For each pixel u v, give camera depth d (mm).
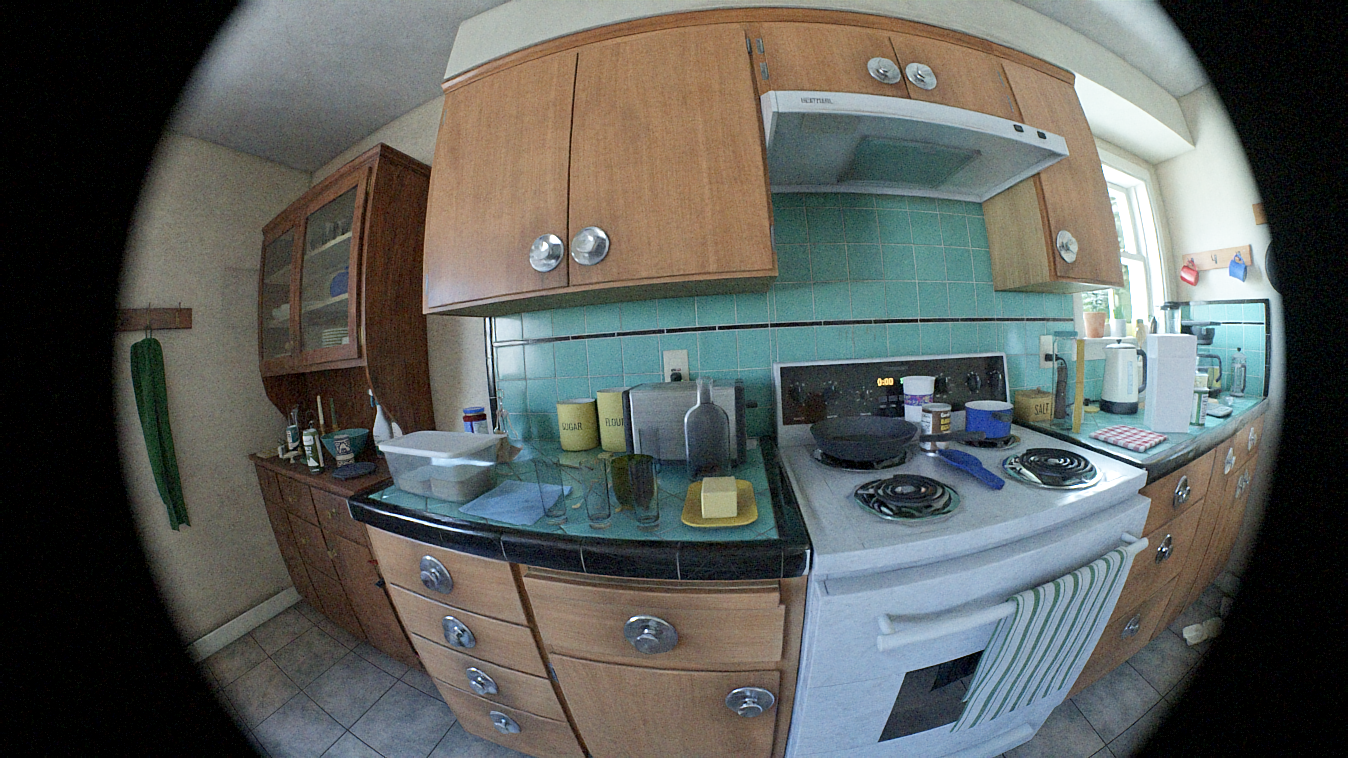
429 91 1061
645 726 542
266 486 889
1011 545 422
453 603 561
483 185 800
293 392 1200
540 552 502
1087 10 398
